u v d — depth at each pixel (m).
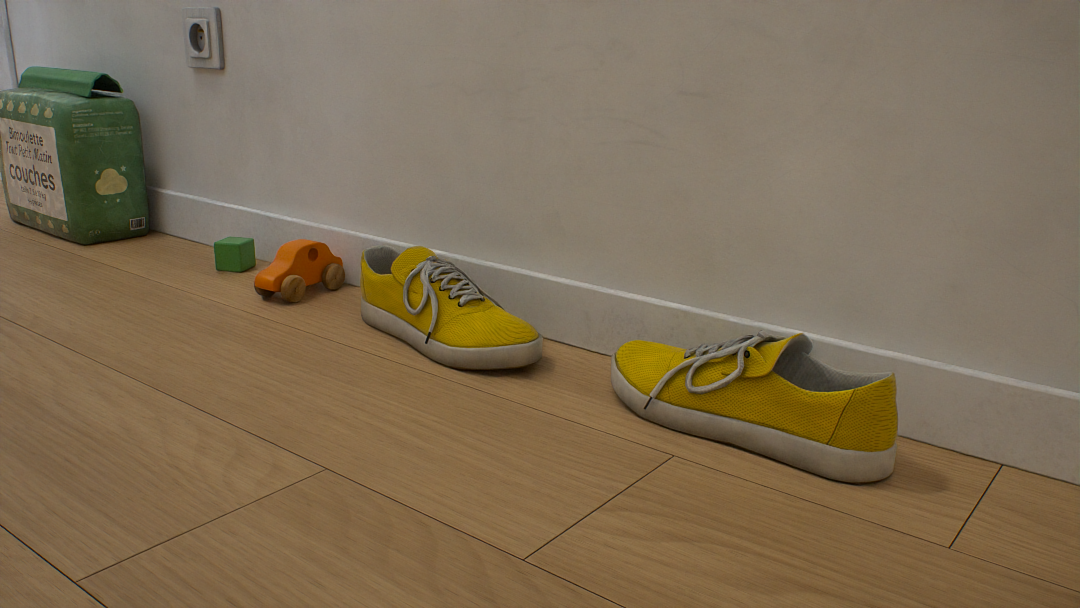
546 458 0.710
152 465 0.686
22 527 0.599
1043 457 0.693
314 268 1.121
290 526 0.607
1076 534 0.617
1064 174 0.653
